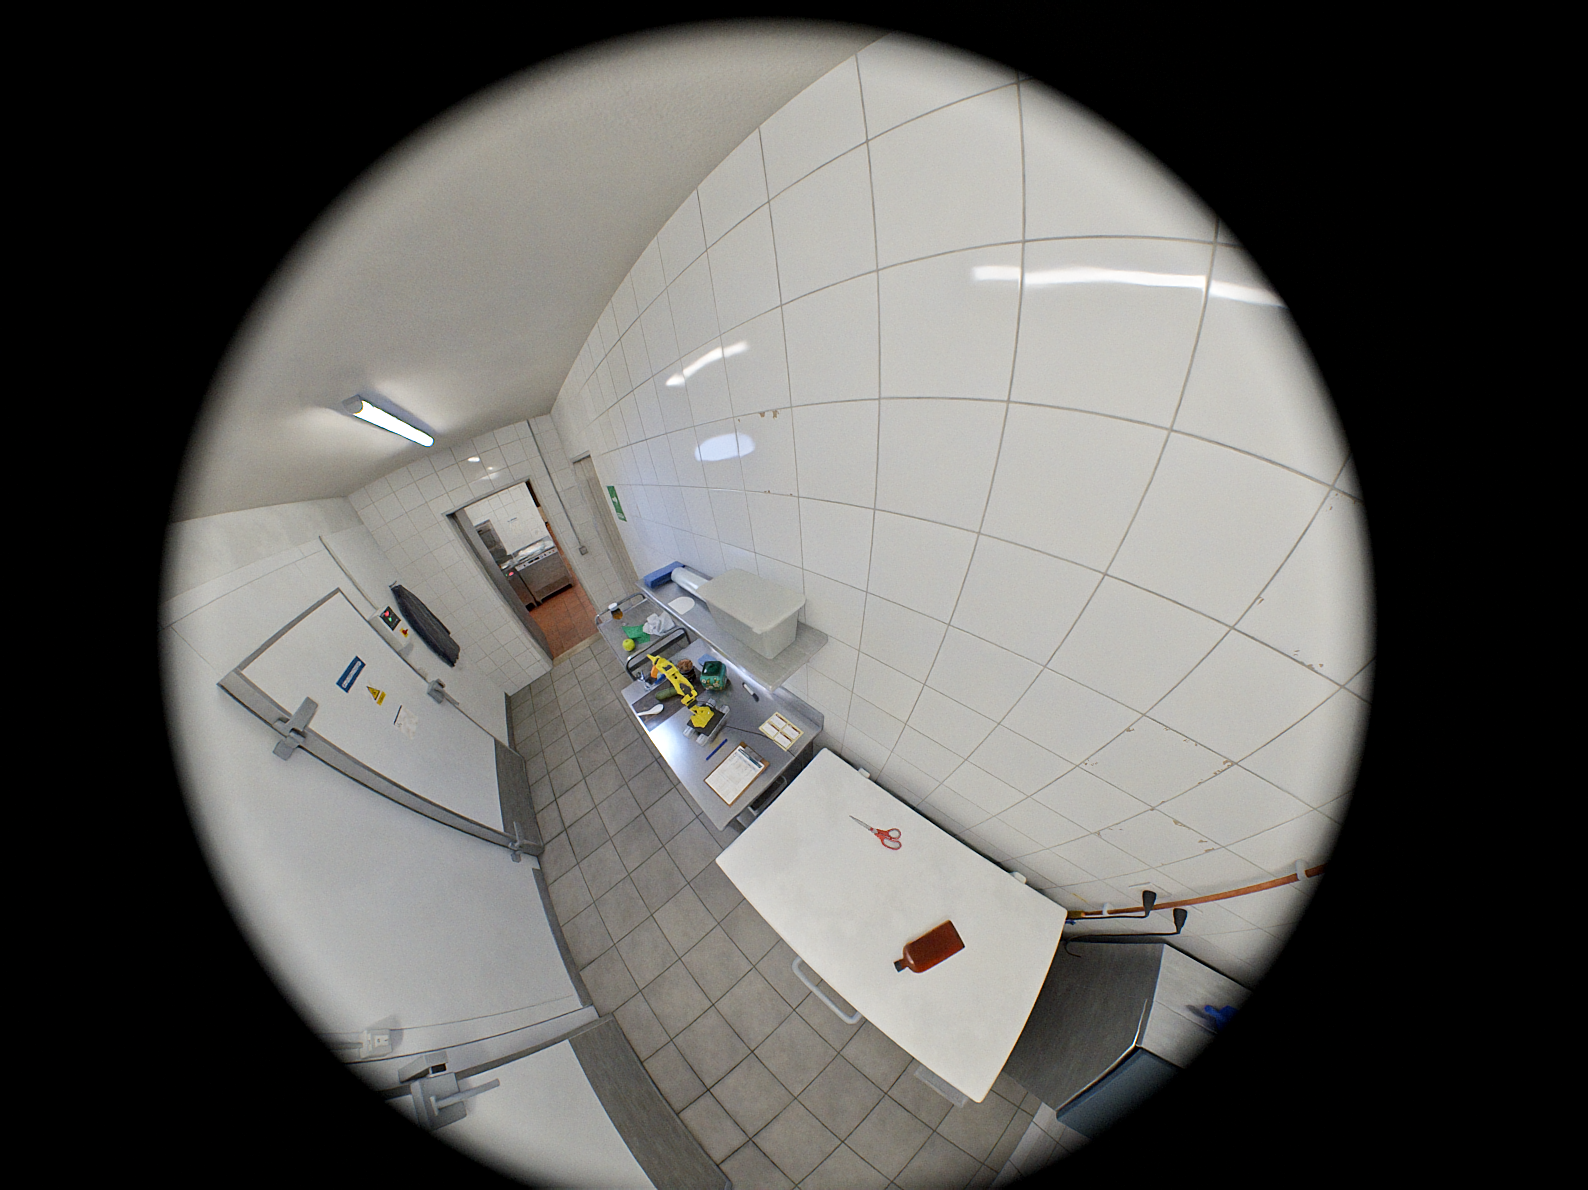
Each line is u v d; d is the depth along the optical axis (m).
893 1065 0.540
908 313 0.274
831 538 0.637
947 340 0.266
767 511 0.743
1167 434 0.145
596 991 0.846
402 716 0.962
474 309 0.397
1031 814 0.554
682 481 0.972
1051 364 0.201
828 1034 0.699
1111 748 0.341
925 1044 0.332
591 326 0.786
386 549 1.413
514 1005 0.506
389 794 0.687
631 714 2.396
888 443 0.422
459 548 1.891
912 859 0.740
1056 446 0.250
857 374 0.382
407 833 0.679
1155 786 0.280
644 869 1.407
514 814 1.426
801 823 0.898
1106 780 0.363
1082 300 0.136
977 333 0.237
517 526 4.119
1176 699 0.231
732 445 0.691
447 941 0.507
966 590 0.460
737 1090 0.518
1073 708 0.383
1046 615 0.366
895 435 0.405
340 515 0.955
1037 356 0.207
